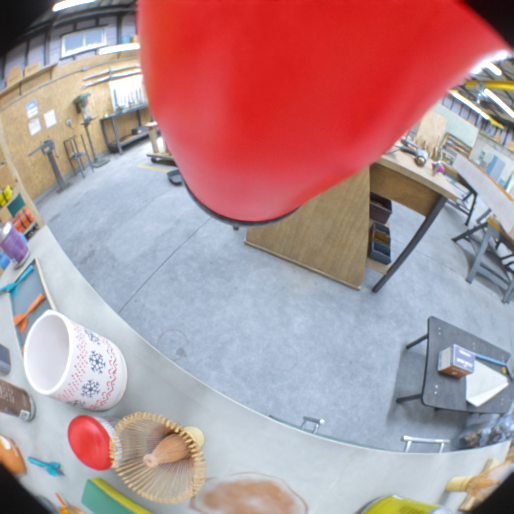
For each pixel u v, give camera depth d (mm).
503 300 1186
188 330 1074
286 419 787
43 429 81
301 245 1282
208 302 1205
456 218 2289
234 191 59
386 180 813
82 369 111
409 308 1220
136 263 1361
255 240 1461
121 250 1436
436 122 3848
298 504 93
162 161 2639
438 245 1742
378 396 838
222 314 1159
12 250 211
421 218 2067
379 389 865
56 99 1376
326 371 957
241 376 930
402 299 1272
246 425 160
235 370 949
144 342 208
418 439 179
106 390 135
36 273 242
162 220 1697
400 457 115
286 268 1414
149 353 201
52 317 124
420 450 540
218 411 168
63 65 986
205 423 157
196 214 1766
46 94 1108
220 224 1686
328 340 1078
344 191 891
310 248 1263
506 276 1199
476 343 681
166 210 1798
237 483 113
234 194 62
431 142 4237
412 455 112
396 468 106
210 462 128
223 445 143
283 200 64
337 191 910
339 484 107
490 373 518
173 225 1656
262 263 1431
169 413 159
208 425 156
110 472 87
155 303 1165
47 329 125
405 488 78
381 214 1447
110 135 2957
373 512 56
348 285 1317
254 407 825
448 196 620
